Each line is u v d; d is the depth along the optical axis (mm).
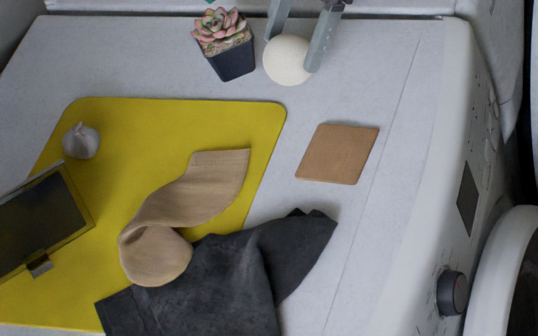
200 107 1905
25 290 1721
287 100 1886
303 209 1733
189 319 1611
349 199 1730
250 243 1648
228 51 1889
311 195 1748
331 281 1640
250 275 1620
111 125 1914
